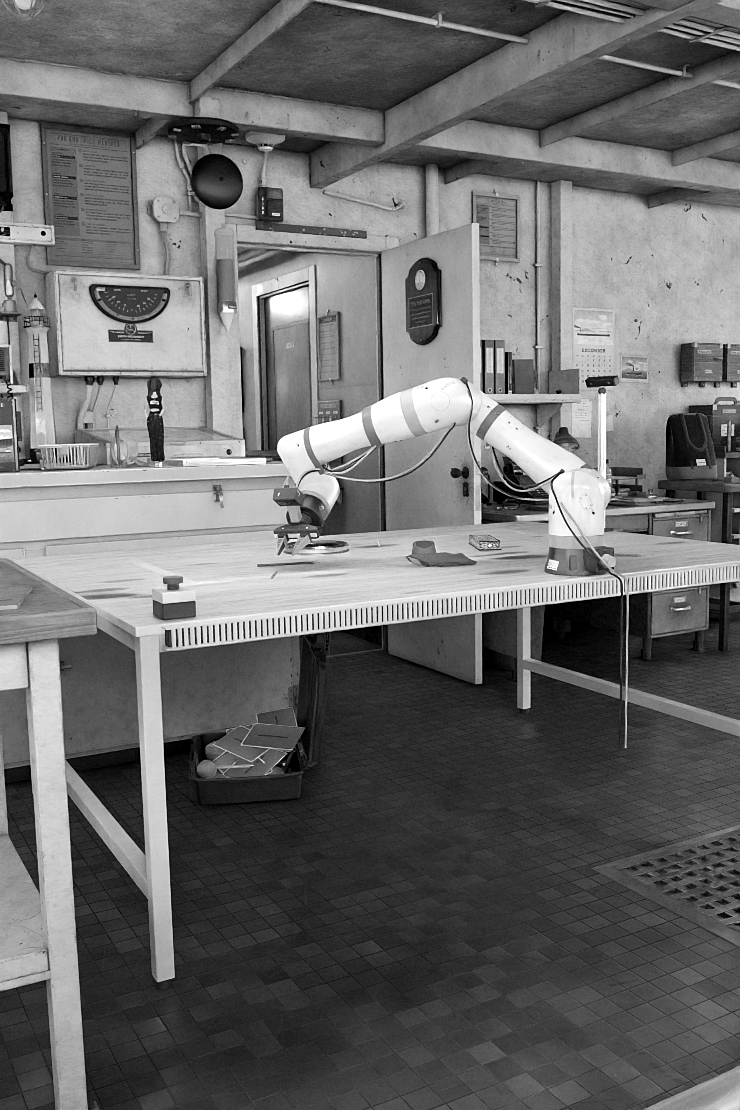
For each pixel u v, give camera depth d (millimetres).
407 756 3537
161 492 3449
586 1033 1895
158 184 4385
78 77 3528
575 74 3701
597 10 2843
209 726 3598
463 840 2806
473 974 2112
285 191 4666
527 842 2783
